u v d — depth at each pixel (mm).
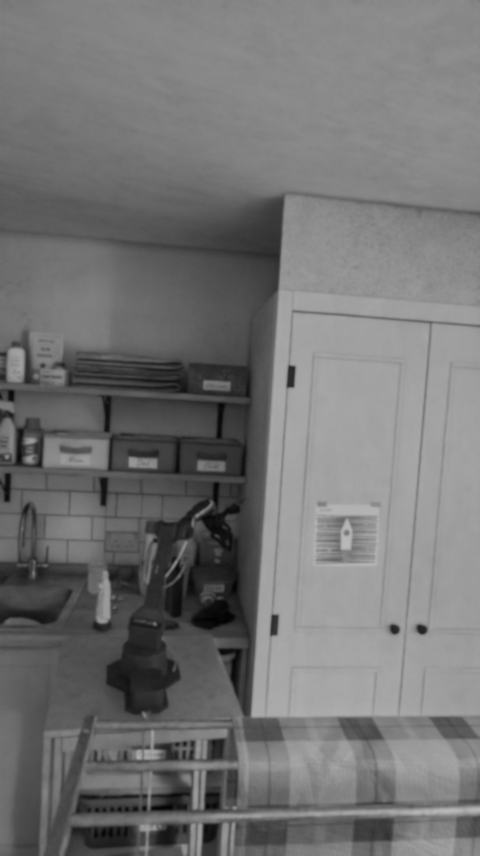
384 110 1171
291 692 1790
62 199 1863
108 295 2361
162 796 1962
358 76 1054
